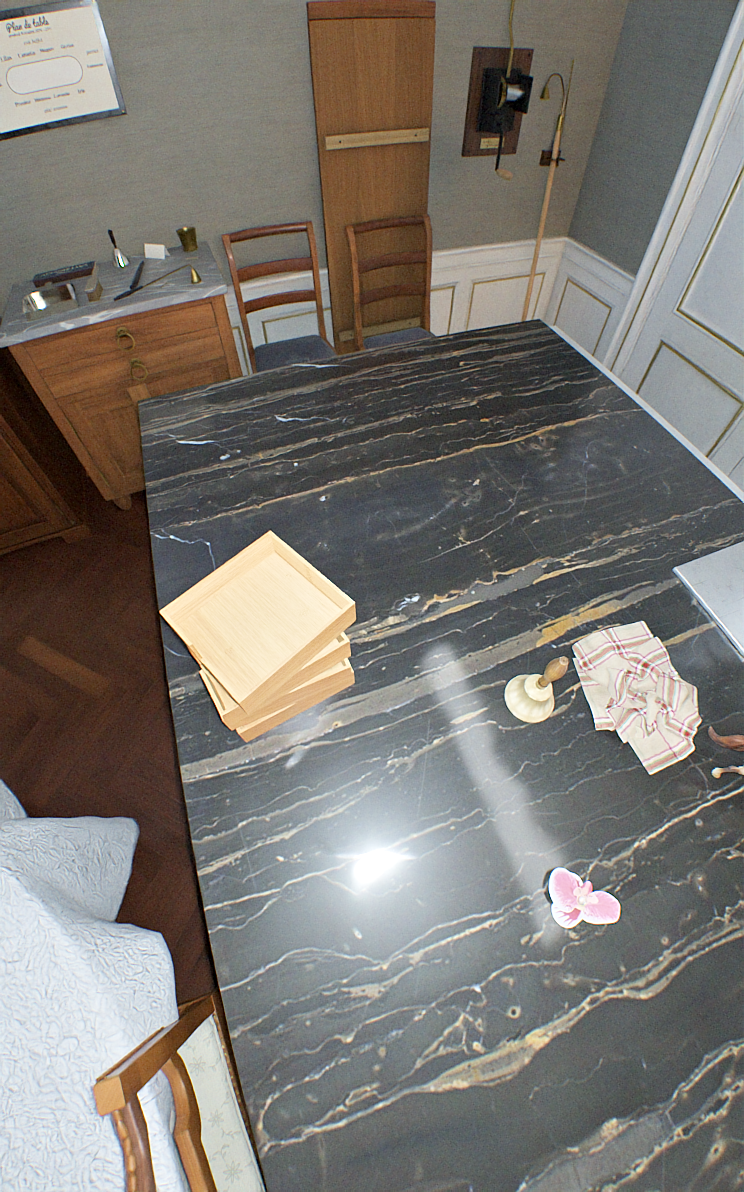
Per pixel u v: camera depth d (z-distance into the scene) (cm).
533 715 72.0
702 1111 44.4
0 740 144.9
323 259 188.5
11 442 148.7
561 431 112.7
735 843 61.4
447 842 63.2
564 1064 48.4
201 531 95.8
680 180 152.3
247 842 63.5
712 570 87.3
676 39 132.6
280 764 69.6
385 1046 50.2
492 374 126.9
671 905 57.5
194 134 139.4
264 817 65.3
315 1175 42.8
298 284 192.2
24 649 164.0
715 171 141.6
